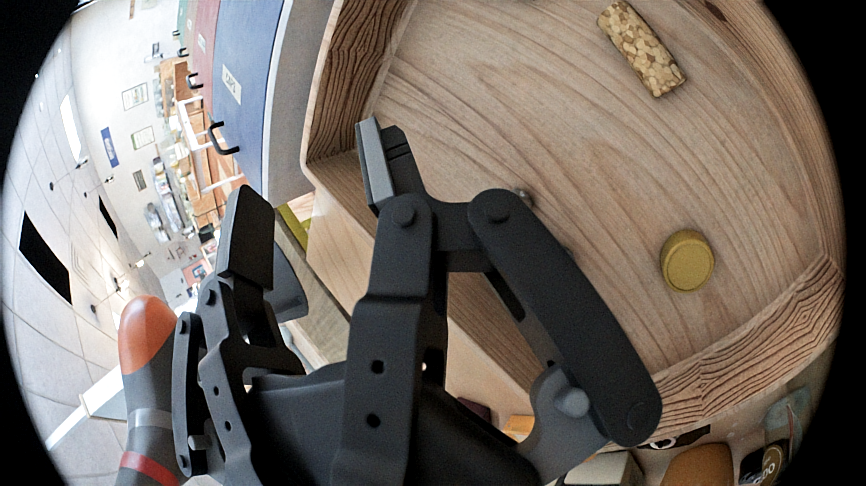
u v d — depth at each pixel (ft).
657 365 0.428
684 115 0.234
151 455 0.470
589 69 0.306
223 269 0.216
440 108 0.516
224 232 0.237
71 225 4.053
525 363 0.552
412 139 0.600
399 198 0.189
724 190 0.228
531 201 0.475
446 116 0.518
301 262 1.503
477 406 1.013
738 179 0.199
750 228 0.203
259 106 0.738
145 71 7.199
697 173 0.258
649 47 0.184
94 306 4.820
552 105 0.380
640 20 0.171
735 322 0.260
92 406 1.271
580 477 0.638
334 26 0.369
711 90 0.175
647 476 0.566
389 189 0.199
